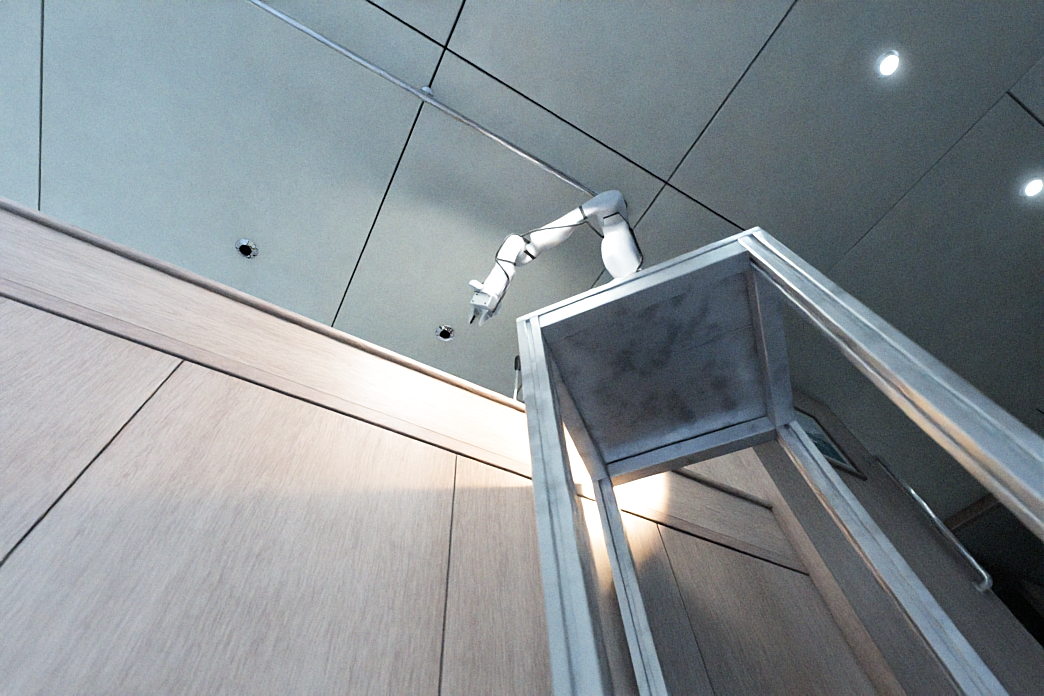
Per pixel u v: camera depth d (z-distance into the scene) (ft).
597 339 2.817
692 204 5.993
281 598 1.982
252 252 6.128
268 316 3.232
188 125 5.322
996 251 6.481
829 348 7.306
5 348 2.207
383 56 5.013
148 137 5.378
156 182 5.651
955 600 4.713
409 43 4.956
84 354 2.375
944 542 5.783
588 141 5.542
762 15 4.913
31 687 1.465
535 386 2.258
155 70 5.021
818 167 5.786
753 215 6.097
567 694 1.210
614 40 4.996
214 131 5.364
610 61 5.100
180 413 2.387
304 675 1.822
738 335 2.831
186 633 1.745
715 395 3.087
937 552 5.432
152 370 2.493
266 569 2.038
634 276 2.612
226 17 4.787
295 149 5.494
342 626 2.015
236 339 2.937
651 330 2.793
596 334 2.797
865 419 8.169
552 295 6.652
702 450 3.188
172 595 1.810
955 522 9.676
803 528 4.306
